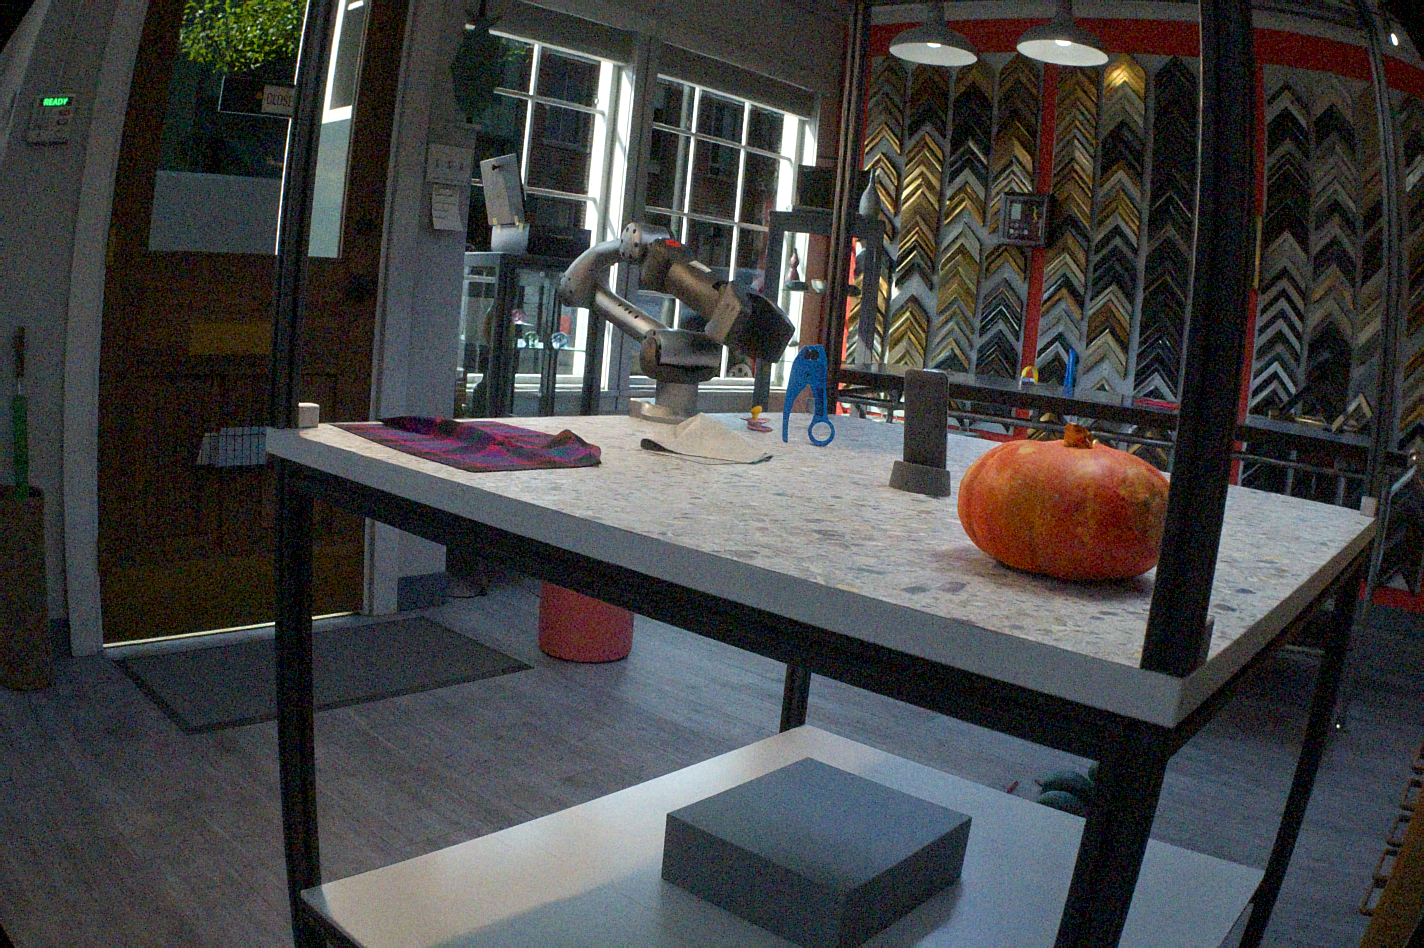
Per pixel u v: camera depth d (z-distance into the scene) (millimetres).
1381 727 2979
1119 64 4914
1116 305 5062
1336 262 4295
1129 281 5009
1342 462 4380
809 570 808
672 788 1851
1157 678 616
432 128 3244
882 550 902
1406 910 1284
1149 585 854
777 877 1399
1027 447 854
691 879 1499
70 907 1482
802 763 1741
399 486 1096
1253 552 1049
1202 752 2795
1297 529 1238
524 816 2184
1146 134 4891
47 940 1337
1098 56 3353
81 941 1393
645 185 5080
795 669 2186
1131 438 3177
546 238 3689
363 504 1162
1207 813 2389
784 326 1641
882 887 1401
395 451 1180
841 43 5998
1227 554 1024
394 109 3135
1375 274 4180
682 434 1441
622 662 3225
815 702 3034
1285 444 2930
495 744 2532
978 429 5647
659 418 1687
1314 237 4376
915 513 1095
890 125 5826
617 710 2838
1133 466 828
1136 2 4779
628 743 2627
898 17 5740
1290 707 3194
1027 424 3304
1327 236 4313
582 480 1106
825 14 5822
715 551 843
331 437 1240
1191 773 2643
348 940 1286
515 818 2170
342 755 2353
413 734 2527
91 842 1731
